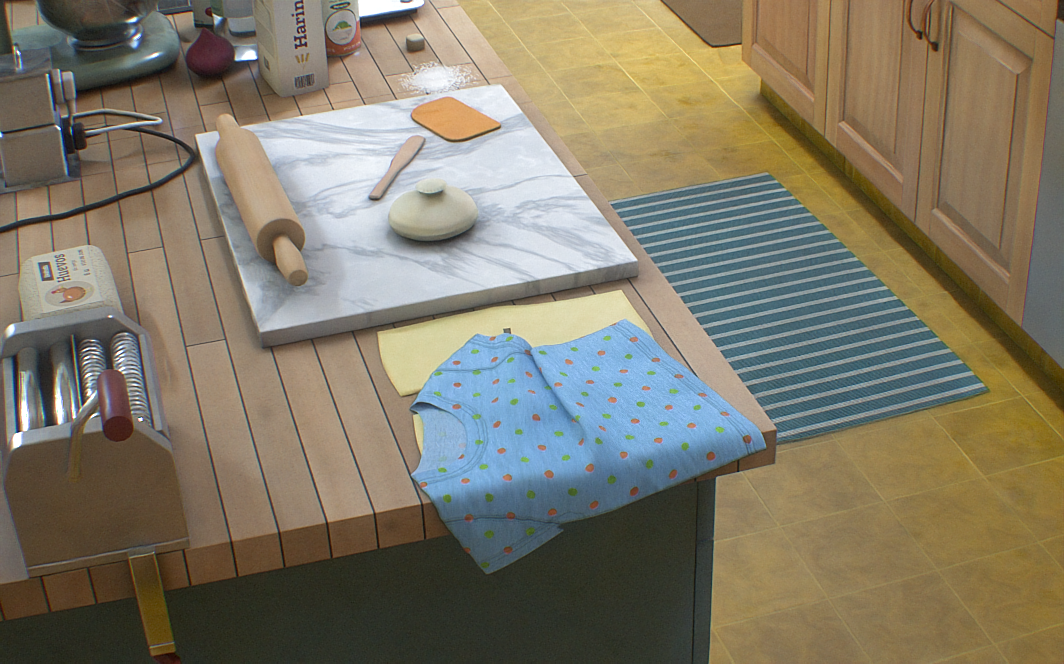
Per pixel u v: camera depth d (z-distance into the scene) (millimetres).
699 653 1780
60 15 2223
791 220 3760
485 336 1674
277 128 2074
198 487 1477
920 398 3146
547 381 1589
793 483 2942
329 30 2296
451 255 1784
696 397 1571
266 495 1466
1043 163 2969
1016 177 3097
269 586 1561
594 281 1760
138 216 1928
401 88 2217
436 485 1466
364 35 2385
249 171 1850
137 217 1926
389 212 1821
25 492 1326
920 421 3090
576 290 1754
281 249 1726
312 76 2211
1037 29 2905
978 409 3116
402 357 1650
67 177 2020
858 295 3474
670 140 4141
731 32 4728
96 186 2000
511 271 1751
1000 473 2943
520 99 2174
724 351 3305
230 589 1549
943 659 2538
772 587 2705
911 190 3519
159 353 1670
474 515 1466
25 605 1380
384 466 1499
